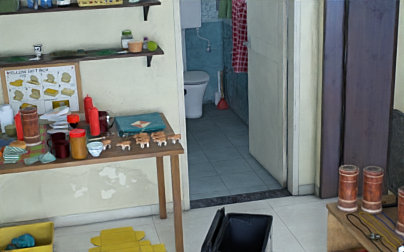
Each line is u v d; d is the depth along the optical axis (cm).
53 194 405.9
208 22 664.4
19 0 353.2
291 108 430.7
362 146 428.8
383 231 277.5
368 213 294.2
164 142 344.9
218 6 640.3
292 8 408.0
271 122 468.6
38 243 391.2
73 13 373.8
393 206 300.5
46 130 375.3
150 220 417.8
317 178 442.2
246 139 569.8
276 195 448.8
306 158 440.2
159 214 426.1
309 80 422.3
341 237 314.2
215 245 288.9
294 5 403.8
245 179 479.5
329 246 314.2
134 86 396.0
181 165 420.1
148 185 419.1
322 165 430.9
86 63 384.7
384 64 411.5
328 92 414.8
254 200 442.0
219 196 450.9
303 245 377.1
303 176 444.1
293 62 417.0
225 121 625.3
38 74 379.0
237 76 629.9
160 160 405.7
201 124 618.7
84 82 388.1
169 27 389.5
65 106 370.4
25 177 398.2
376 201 292.1
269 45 453.7
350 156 430.3
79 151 322.8
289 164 447.6
